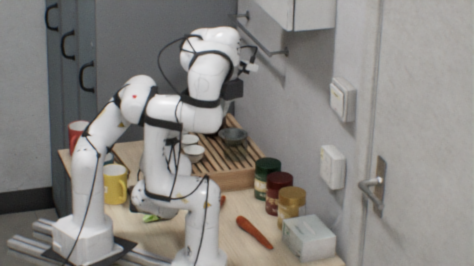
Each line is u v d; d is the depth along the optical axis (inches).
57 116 175.66
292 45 130.93
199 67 104.51
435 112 100.76
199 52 107.33
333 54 120.28
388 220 112.18
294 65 131.02
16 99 181.21
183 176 109.93
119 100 116.40
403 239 109.46
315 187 129.01
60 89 170.66
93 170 114.34
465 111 95.74
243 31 138.54
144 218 128.80
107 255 118.02
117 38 143.66
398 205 109.74
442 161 100.50
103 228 117.32
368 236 117.04
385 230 113.06
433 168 102.23
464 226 97.94
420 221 105.71
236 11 147.38
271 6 120.72
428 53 100.78
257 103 144.21
